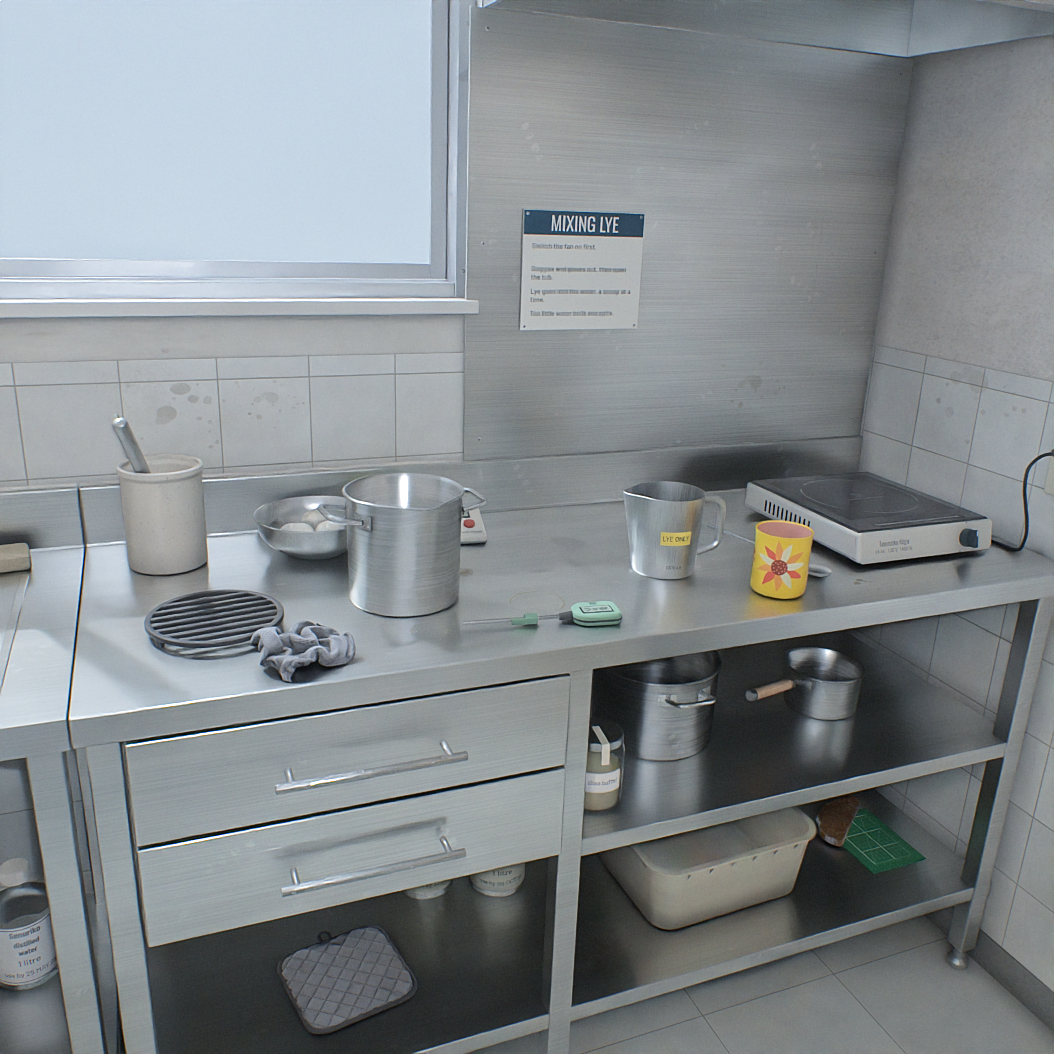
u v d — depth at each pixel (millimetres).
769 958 1677
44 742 1054
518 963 1617
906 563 1634
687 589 1486
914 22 1832
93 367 1504
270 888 1224
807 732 1752
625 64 1667
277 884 1226
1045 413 1673
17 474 1511
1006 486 1764
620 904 1764
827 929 1720
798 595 1462
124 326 1505
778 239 1888
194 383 1568
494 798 1313
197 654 1216
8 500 1501
